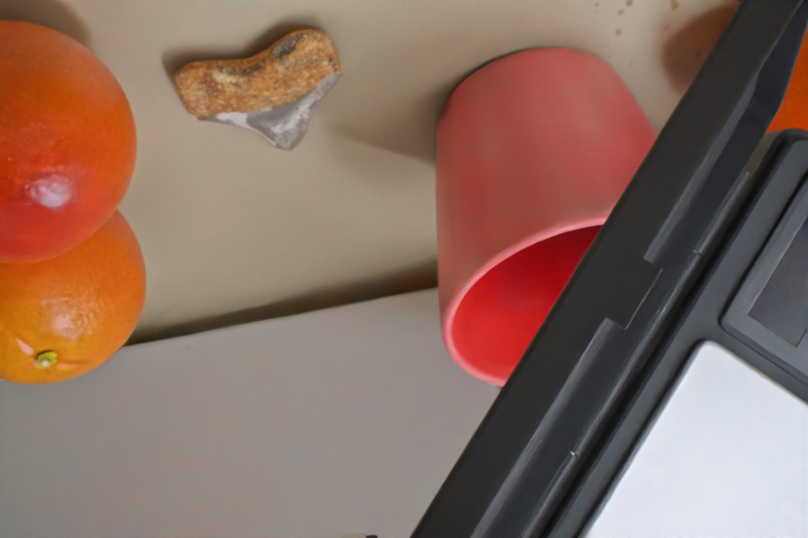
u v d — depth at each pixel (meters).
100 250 0.429
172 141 0.457
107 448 0.512
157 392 0.525
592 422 0.240
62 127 0.356
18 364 0.428
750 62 0.170
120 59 0.419
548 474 0.238
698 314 0.241
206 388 0.523
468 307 0.450
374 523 0.478
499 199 0.397
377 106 0.458
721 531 0.242
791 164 0.243
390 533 0.475
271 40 0.422
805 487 0.244
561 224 0.376
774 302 0.244
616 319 0.167
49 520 0.496
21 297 0.415
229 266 0.528
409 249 0.537
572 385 0.236
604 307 0.168
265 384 0.521
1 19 0.396
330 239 0.522
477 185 0.409
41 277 0.416
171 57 0.422
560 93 0.421
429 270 0.553
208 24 0.412
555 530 0.238
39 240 0.372
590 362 0.241
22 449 0.517
